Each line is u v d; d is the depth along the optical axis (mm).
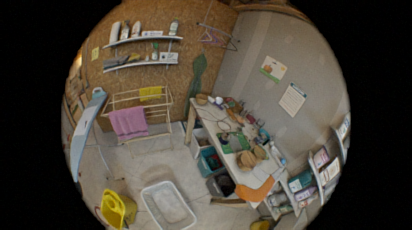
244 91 1057
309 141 413
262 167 541
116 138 1116
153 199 748
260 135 757
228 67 1210
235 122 847
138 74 888
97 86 548
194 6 467
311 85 338
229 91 1296
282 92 633
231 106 1016
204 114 807
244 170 471
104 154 800
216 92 1583
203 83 1490
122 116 564
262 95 846
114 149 971
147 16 361
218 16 667
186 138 1402
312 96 355
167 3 310
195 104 885
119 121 582
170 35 636
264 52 664
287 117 627
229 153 573
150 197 758
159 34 560
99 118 831
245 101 1072
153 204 654
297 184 364
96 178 427
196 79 1293
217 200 860
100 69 448
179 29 700
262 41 620
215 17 676
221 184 1006
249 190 398
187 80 1323
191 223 525
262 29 530
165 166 1161
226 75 1285
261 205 816
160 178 1008
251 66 875
